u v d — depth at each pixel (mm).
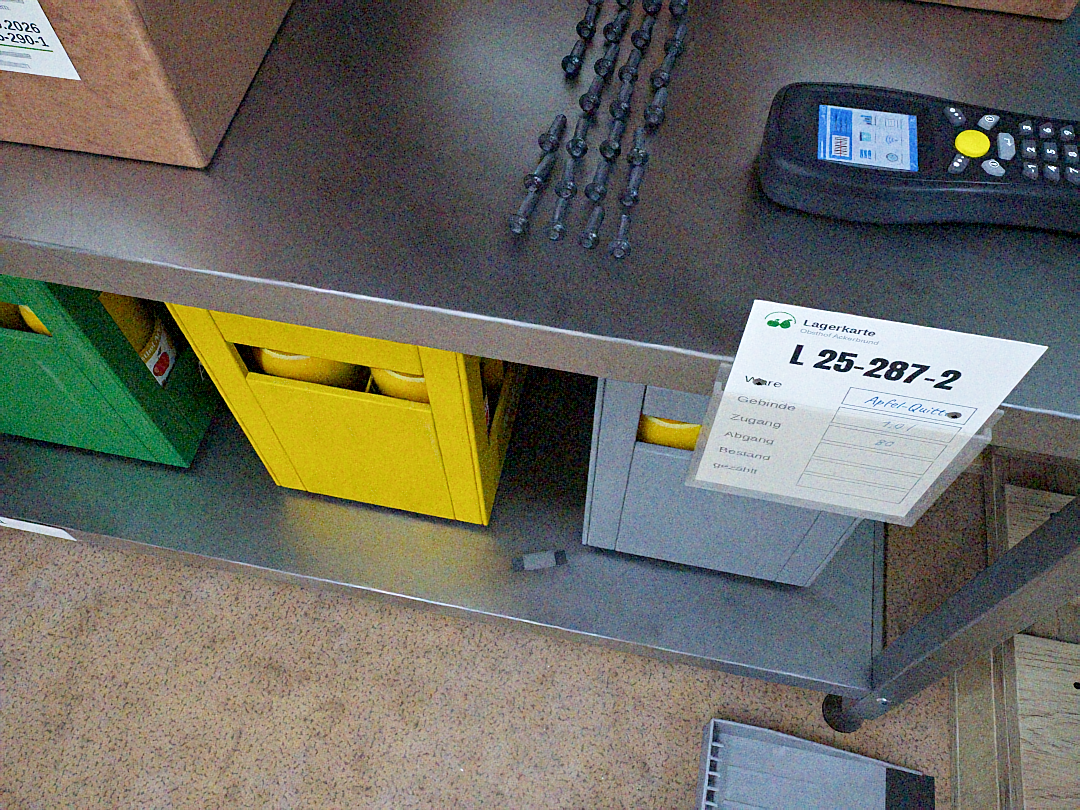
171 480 828
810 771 826
